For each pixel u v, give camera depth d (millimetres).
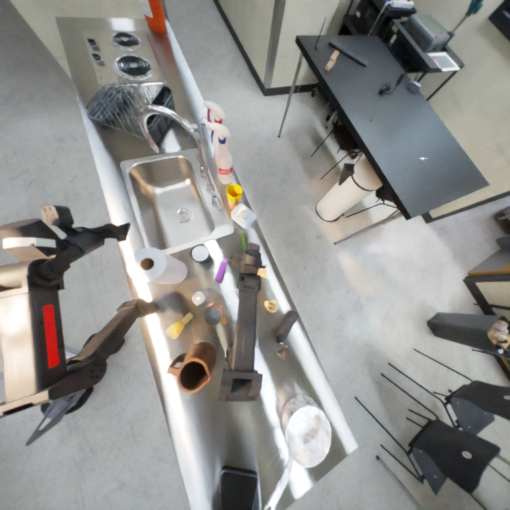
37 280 281
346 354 1657
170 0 2553
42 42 1313
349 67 1378
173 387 613
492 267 2063
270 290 770
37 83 1807
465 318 1675
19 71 1805
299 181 2106
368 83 1368
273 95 2420
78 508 1090
